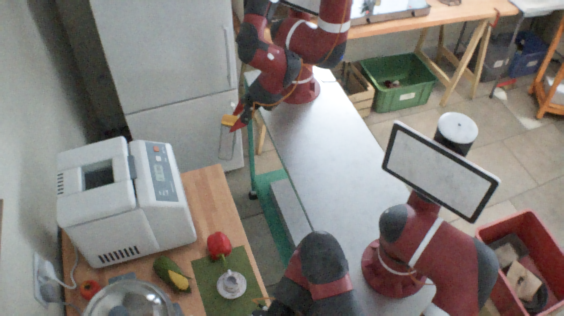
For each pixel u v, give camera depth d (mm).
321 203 1430
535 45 3526
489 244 1907
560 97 2987
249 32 1137
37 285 1051
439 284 908
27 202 1172
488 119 3116
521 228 1967
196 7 1805
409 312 1177
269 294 2193
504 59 3007
